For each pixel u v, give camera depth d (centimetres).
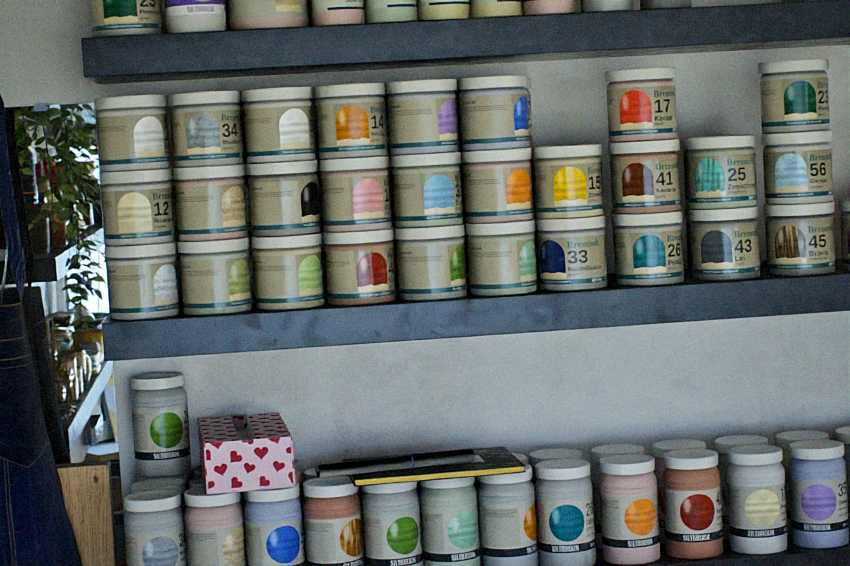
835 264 246.8
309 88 236.7
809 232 242.7
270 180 235.0
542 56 246.2
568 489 241.7
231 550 238.1
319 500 239.3
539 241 242.8
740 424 269.6
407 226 238.5
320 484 240.6
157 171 234.1
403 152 237.5
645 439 268.2
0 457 241.8
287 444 239.2
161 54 231.1
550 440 266.7
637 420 267.9
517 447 266.3
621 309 239.8
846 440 256.0
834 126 267.8
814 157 242.0
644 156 239.7
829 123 244.7
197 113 233.2
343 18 233.8
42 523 244.6
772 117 243.3
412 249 238.2
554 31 236.2
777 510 245.1
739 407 269.4
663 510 253.7
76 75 255.7
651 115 239.4
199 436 255.6
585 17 236.5
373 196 236.7
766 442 254.4
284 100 234.5
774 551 245.2
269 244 235.8
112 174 233.4
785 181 242.8
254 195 236.7
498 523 241.7
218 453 237.9
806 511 246.8
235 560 238.6
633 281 242.0
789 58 266.3
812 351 269.9
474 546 242.4
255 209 236.8
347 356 262.6
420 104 236.0
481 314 237.9
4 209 249.2
